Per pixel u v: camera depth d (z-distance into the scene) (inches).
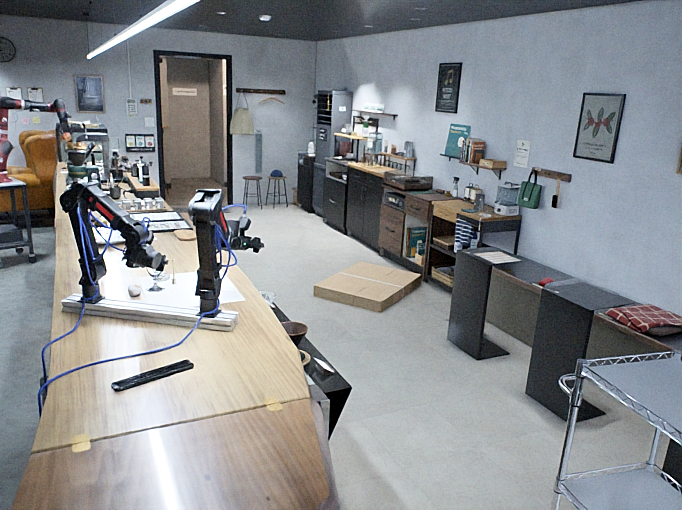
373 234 249.56
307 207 318.43
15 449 108.02
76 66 276.65
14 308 172.13
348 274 205.72
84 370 64.09
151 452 50.63
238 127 315.74
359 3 171.29
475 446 115.86
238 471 48.71
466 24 204.78
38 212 287.73
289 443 52.85
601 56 154.86
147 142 299.56
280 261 230.44
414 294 200.57
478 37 199.51
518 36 182.15
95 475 47.37
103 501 44.52
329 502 46.29
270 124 326.52
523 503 100.33
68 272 95.43
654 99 142.00
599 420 127.45
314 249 249.68
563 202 171.06
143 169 164.49
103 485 46.26
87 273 77.26
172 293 88.29
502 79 190.38
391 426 121.32
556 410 128.30
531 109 179.68
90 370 64.15
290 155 337.11
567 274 171.69
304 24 238.08
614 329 136.62
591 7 156.14
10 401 123.62
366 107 276.16
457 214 192.37
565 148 168.68
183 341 72.36
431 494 101.44
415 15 192.36
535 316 160.13
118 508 43.88
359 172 256.76
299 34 286.36
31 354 144.63
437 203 201.50
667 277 142.78
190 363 66.03
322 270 221.77
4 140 204.20
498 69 191.73
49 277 199.64
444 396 134.32
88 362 65.91
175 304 84.04
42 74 271.52
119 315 78.20
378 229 245.07
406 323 175.29
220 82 372.44
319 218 308.56
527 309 162.78
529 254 185.73
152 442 52.02
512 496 101.94
